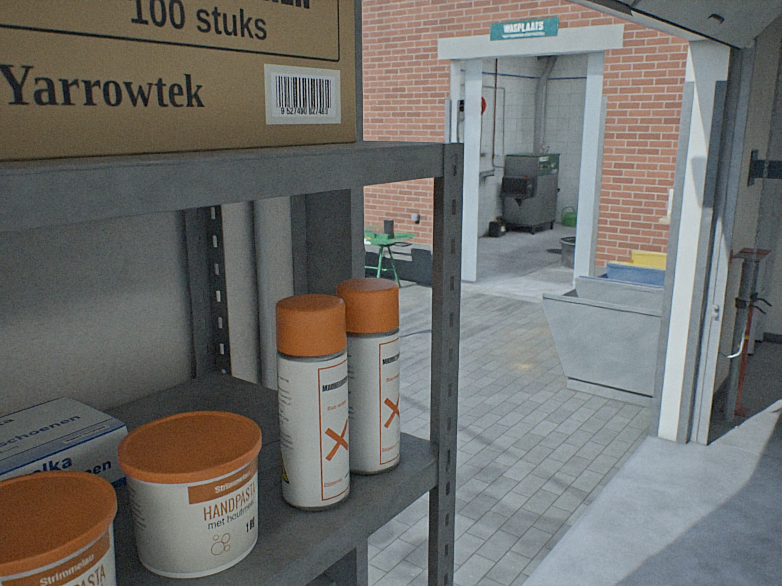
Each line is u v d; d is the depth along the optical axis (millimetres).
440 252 738
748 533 3087
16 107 406
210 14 513
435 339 765
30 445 646
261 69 564
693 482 3518
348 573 1255
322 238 1127
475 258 9101
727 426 4152
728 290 4313
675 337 3842
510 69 10669
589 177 11621
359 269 1117
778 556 2925
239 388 951
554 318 4661
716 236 3671
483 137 10310
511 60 10652
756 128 4264
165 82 488
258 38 556
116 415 866
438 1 6913
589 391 4656
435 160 664
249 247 1057
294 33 590
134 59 465
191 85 508
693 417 3937
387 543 3021
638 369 4378
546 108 11833
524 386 4776
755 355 5383
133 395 929
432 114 7219
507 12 6499
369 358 684
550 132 11876
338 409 637
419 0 7041
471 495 3403
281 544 603
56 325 828
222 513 553
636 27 5837
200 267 988
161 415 866
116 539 611
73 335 847
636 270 5492
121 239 880
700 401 3884
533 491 3437
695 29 2658
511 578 2790
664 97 5814
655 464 3701
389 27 7324
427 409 4405
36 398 821
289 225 1120
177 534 545
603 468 3660
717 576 2799
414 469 731
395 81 7415
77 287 842
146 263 915
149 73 477
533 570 2839
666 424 3972
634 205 6145
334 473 648
